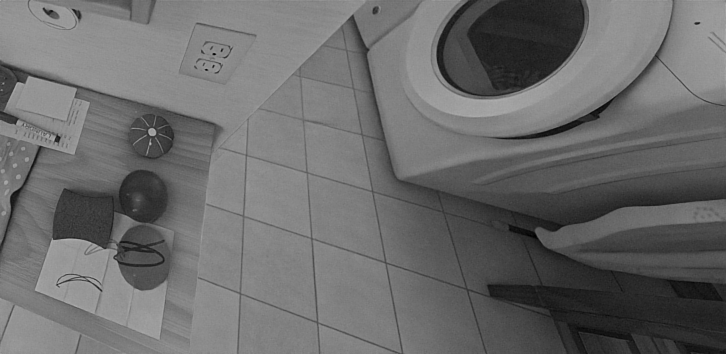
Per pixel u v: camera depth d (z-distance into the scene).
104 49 0.447
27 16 0.438
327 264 1.045
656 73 0.615
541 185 0.926
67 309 0.389
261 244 1.084
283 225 1.117
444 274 1.022
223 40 0.343
